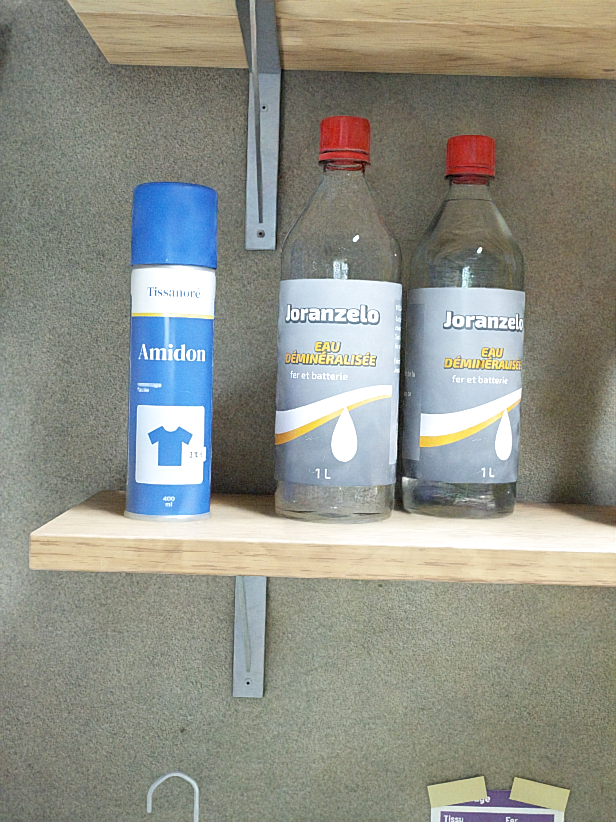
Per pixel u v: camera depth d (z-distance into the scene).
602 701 0.872
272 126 0.849
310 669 0.870
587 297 0.859
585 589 0.868
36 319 0.858
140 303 0.704
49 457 0.863
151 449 0.702
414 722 0.872
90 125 0.852
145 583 0.867
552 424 0.863
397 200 0.855
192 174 0.854
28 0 0.848
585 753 0.874
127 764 0.873
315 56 0.809
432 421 0.755
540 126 0.853
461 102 0.852
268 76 0.847
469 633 0.870
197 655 0.870
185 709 0.872
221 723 0.872
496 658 0.870
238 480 0.864
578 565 0.646
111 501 0.795
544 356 0.861
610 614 0.869
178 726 0.872
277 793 0.875
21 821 0.875
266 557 0.645
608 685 0.872
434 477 0.755
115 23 0.744
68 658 0.870
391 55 0.801
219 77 0.851
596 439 0.863
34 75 0.851
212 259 0.713
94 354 0.860
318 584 0.868
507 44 0.765
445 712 0.872
